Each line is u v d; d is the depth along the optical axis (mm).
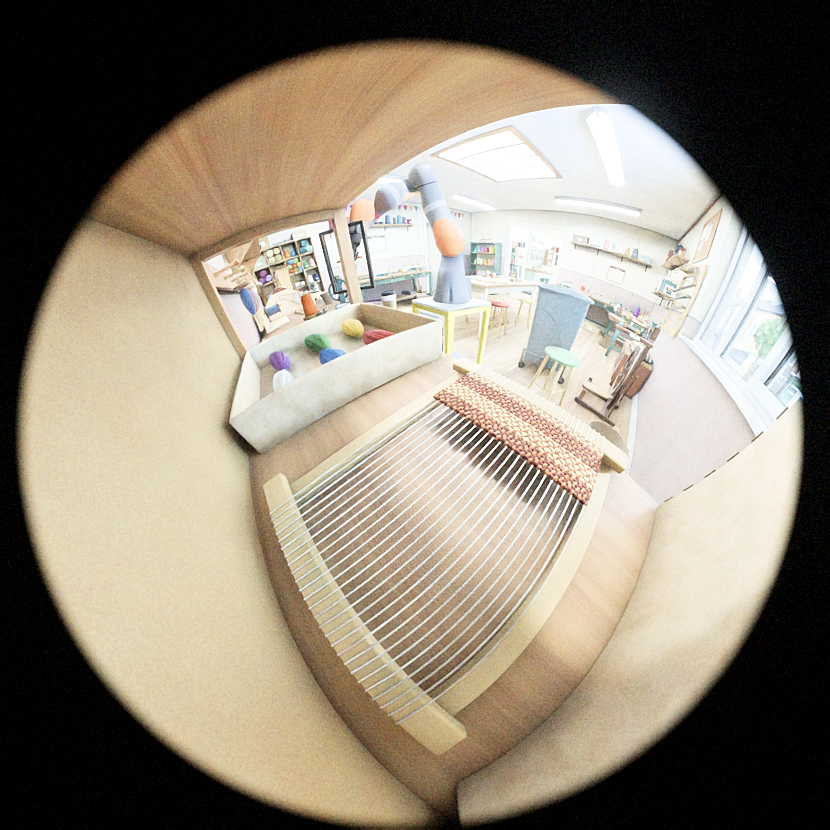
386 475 200
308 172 106
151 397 79
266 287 2345
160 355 95
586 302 946
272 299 1112
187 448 112
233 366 312
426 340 302
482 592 119
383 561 144
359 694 68
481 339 1174
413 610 116
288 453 232
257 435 213
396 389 295
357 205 521
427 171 415
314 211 254
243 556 118
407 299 4282
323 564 125
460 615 110
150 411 75
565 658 65
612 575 96
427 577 133
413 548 150
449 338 1005
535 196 1534
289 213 217
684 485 291
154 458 70
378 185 1607
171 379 110
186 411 126
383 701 54
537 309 1277
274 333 923
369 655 77
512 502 166
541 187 1179
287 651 80
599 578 99
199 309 198
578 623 81
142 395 68
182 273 137
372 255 3087
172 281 112
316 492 189
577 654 63
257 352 390
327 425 258
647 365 1052
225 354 284
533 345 1531
